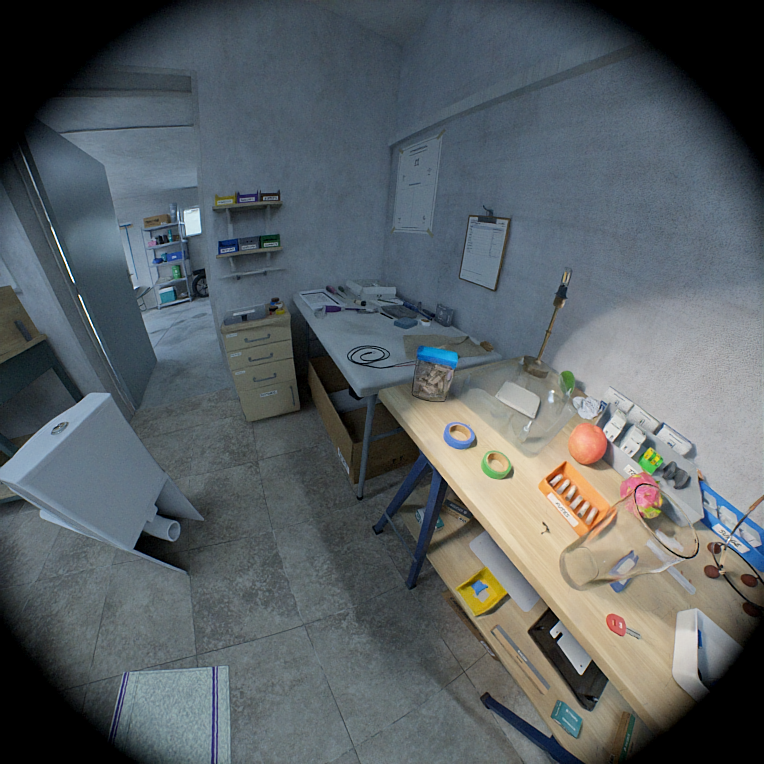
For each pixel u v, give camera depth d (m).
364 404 1.690
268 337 1.150
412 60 0.649
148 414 1.359
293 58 0.550
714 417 0.274
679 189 0.229
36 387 0.698
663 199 0.264
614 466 0.346
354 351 0.785
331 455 1.337
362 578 0.799
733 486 0.233
